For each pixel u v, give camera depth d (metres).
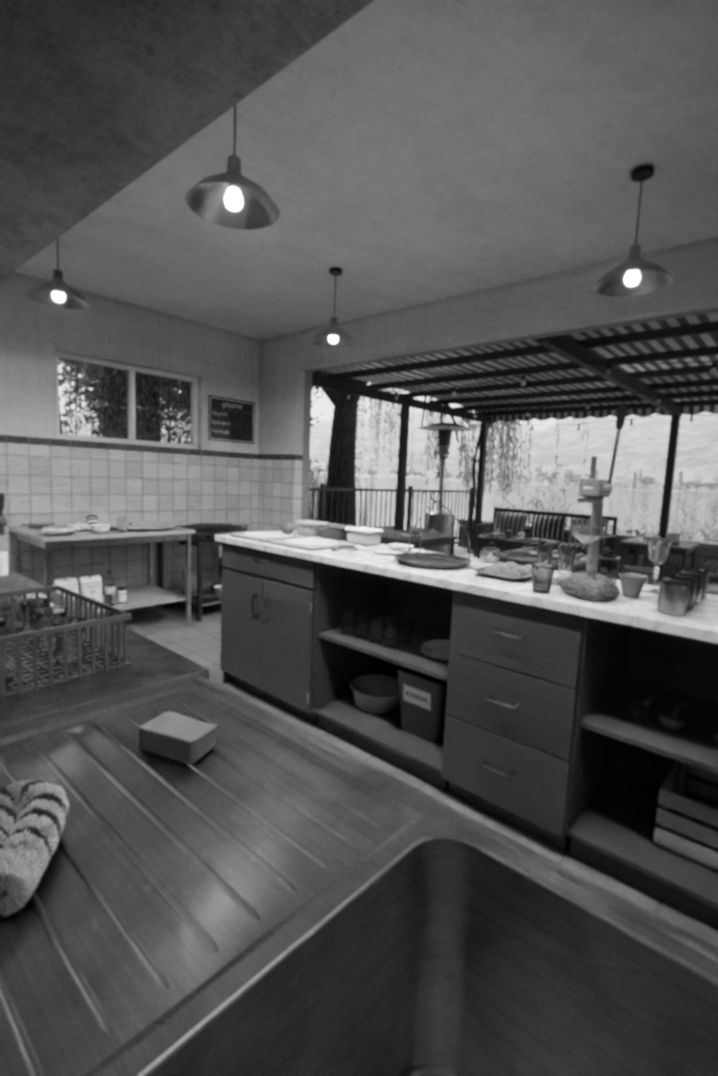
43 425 4.090
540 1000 0.535
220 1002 0.398
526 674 1.867
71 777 0.686
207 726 0.770
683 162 2.220
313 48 1.710
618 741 2.203
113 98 0.245
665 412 7.429
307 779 0.700
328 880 0.531
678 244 2.963
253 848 0.572
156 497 4.845
